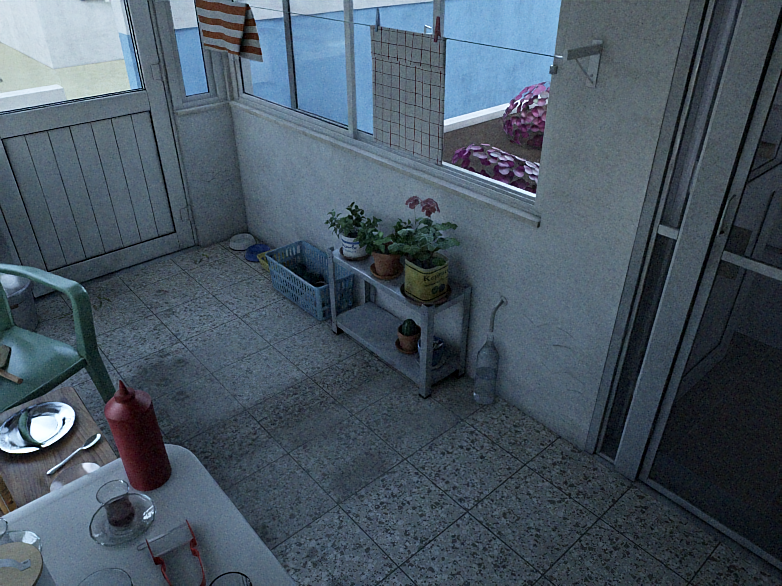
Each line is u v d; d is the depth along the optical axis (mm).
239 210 3577
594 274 1840
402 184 2390
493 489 2005
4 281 2817
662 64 1461
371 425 2265
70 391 1773
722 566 1754
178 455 1189
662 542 1826
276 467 2091
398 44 1926
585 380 2022
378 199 2548
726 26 1436
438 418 2295
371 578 1733
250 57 2698
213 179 3382
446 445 2176
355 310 2792
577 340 1986
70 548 1011
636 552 1798
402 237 2275
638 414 1904
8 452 1567
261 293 3076
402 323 2700
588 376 2005
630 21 1483
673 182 1677
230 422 2281
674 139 1522
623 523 1886
